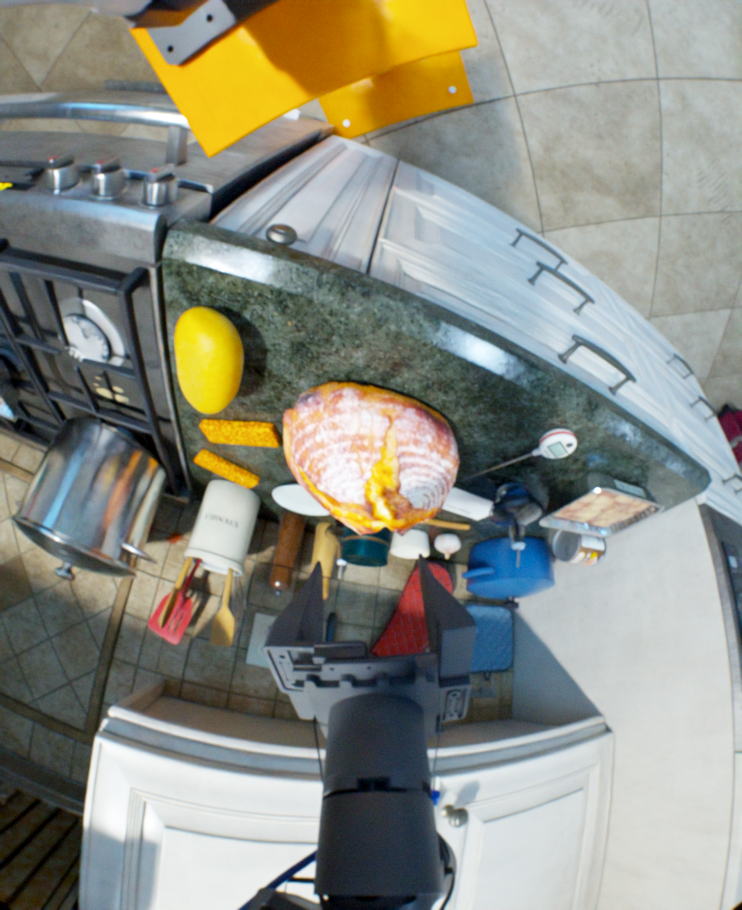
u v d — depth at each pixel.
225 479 0.638
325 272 0.284
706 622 0.393
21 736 0.321
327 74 0.165
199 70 0.154
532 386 0.350
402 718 0.145
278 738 0.444
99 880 0.127
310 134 0.550
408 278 0.408
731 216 0.653
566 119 0.629
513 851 0.291
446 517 0.659
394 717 0.144
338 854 0.078
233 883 0.189
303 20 0.129
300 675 0.161
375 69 0.160
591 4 0.337
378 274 0.374
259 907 0.058
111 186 0.236
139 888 0.145
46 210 0.194
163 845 0.191
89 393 0.392
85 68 0.485
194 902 0.155
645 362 0.688
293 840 0.251
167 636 0.542
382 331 0.316
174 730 0.296
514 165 0.787
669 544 0.529
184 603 0.586
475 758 0.392
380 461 0.351
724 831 0.156
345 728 0.140
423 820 0.094
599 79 0.502
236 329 0.329
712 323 1.016
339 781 0.113
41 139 0.257
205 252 0.261
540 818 0.333
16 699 0.358
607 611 0.617
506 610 0.861
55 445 0.404
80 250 0.250
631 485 0.471
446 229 0.547
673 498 0.515
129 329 0.287
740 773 0.199
